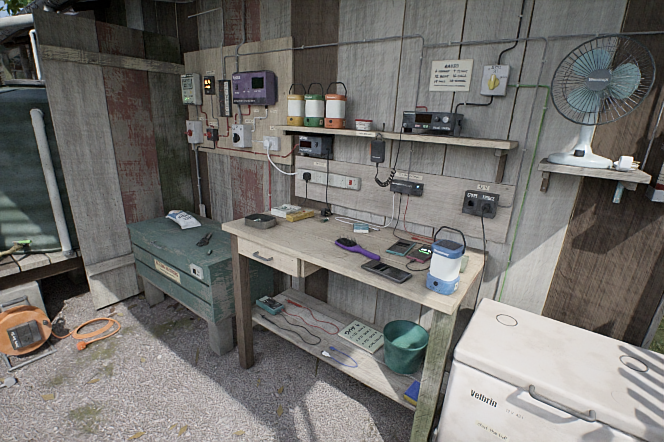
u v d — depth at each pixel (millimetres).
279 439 1443
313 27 1633
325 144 1684
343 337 1638
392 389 1334
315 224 1622
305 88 1755
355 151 1664
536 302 1321
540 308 1317
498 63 1174
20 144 1850
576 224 1175
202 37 2159
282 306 1832
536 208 1241
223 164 2353
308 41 1670
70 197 1991
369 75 1518
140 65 2105
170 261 1968
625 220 1085
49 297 2415
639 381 890
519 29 1120
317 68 1678
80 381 1681
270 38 1814
